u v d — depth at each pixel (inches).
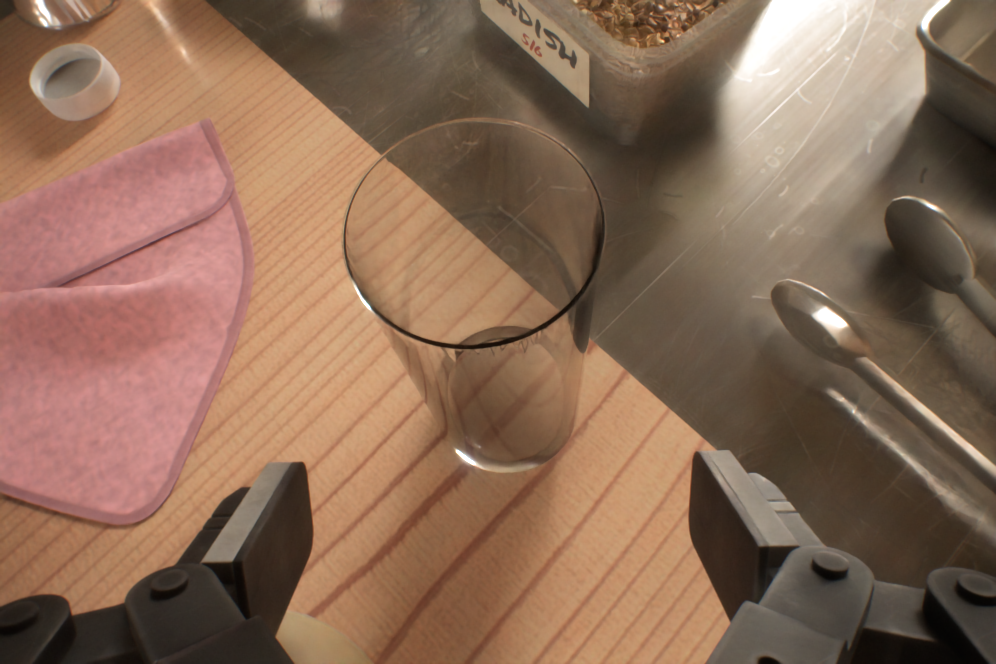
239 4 15.97
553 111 14.27
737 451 11.37
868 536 10.75
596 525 10.94
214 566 4.23
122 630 3.88
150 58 15.32
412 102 14.57
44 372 12.44
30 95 15.10
